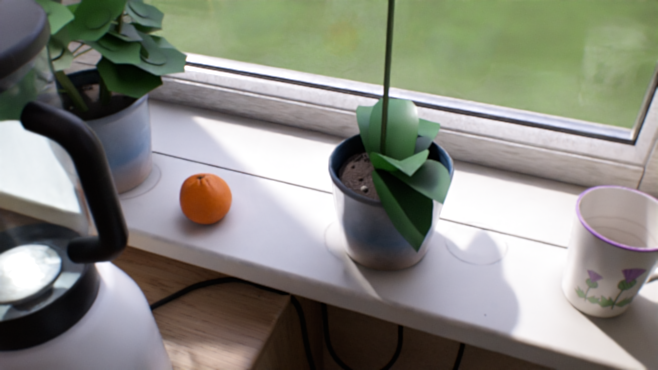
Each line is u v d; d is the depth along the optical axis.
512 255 0.592
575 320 0.526
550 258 0.588
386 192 0.495
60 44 0.564
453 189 0.678
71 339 0.417
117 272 0.483
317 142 0.758
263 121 0.849
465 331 0.529
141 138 0.654
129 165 0.656
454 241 0.609
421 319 0.541
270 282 0.592
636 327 0.519
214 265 0.609
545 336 0.512
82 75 0.686
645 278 0.487
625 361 0.491
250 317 0.616
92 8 0.543
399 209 0.479
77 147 0.303
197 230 0.627
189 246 0.609
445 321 0.531
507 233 0.619
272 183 0.690
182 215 0.647
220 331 0.602
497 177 0.695
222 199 0.616
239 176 0.702
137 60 0.572
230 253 0.599
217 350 0.583
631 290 0.495
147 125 0.663
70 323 0.420
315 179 0.696
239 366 0.568
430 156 0.578
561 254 0.592
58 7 0.480
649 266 0.472
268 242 0.611
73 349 0.416
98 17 0.538
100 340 0.432
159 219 0.642
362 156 0.576
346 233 0.563
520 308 0.538
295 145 0.753
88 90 0.672
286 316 0.668
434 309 0.538
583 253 0.494
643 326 0.519
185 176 0.703
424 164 0.506
